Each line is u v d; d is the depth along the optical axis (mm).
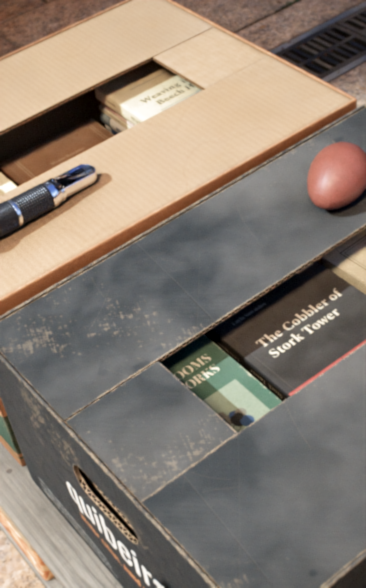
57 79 1188
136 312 882
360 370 804
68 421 801
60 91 1167
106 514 821
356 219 940
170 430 782
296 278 969
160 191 1006
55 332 875
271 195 981
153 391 813
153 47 1218
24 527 1029
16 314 898
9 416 966
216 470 748
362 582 702
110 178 1032
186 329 860
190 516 721
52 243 966
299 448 754
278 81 1129
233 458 754
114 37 1246
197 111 1104
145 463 761
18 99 1166
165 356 843
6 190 1141
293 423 772
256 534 704
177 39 1226
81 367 841
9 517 1056
